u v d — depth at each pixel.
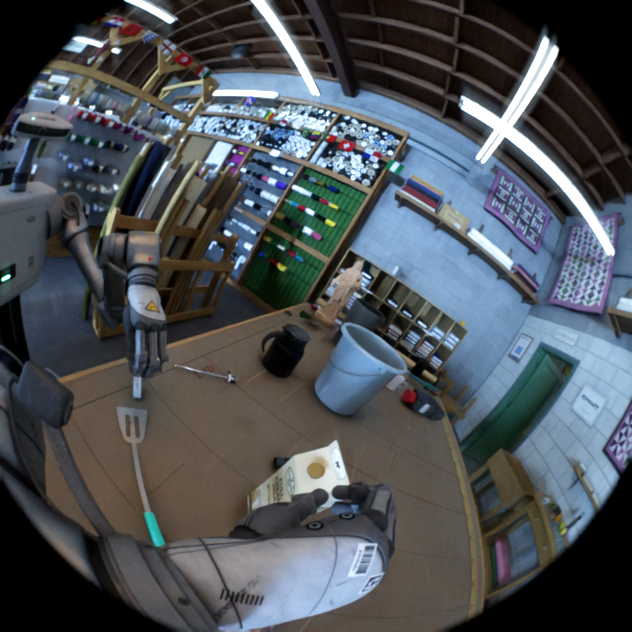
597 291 0.986
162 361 0.310
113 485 0.176
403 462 0.629
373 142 2.690
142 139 1.421
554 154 1.279
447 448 0.825
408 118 2.816
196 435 0.396
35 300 0.821
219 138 3.505
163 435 0.343
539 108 0.851
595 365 0.799
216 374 0.589
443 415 1.026
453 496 0.507
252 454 0.432
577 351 1.185
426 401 1.021
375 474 0.532
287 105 3.101
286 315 1.330
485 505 1.168
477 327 2.951
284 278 3.496
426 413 1.041
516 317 2.680
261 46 2.569
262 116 3.159
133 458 0.248
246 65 3.566
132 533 0.119
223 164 3.549
